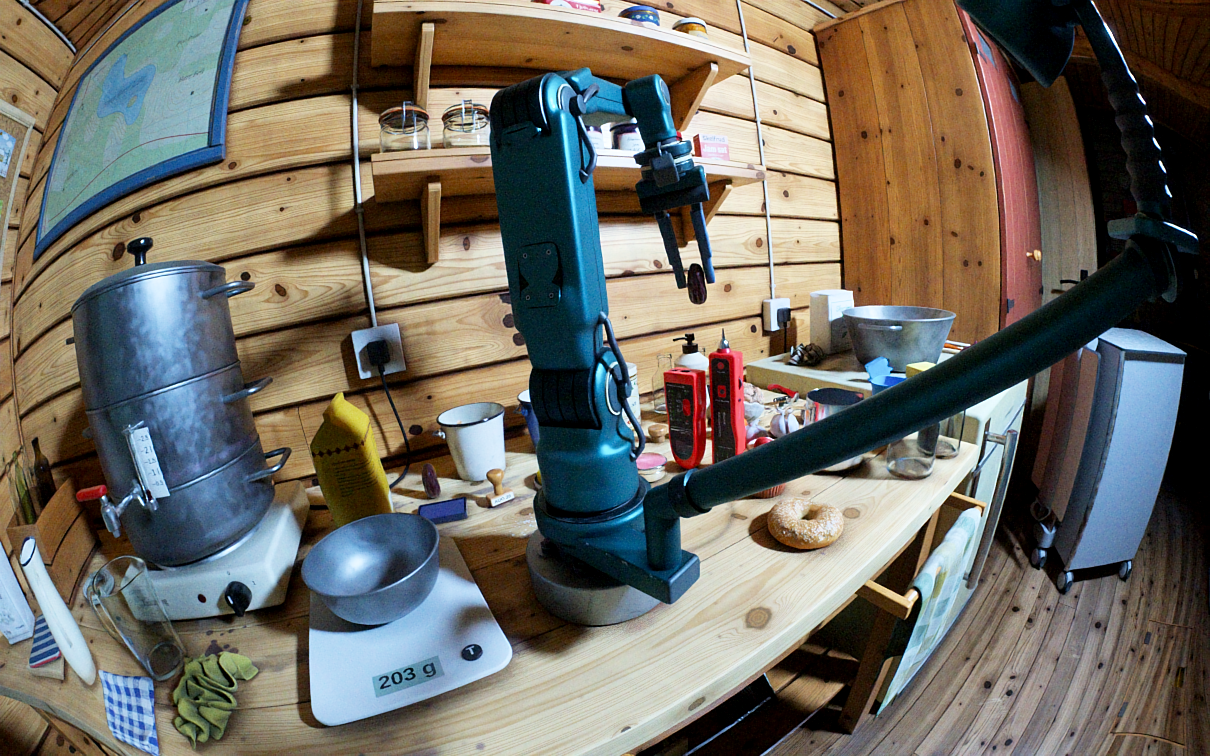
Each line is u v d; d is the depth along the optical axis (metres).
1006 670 0.709
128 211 0.400
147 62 0.302
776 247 1.150
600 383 0.334
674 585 0.282
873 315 0.999
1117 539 0.724
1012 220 0.853
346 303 0.661
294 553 0.420
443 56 0.621
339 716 0.217
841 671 0.754
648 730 0.252
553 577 0.355
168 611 0.257
